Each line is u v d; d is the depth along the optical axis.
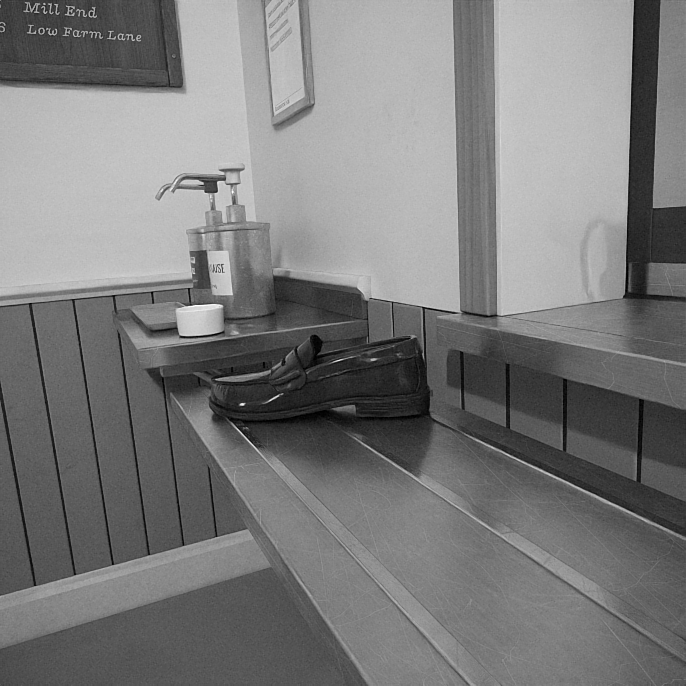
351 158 1.078
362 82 1.002
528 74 0.715
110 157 1.493
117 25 1.441
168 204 1.568
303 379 0.715
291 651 1.457
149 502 1.658
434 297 0.890
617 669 0.297
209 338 0.986
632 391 0.515
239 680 1.373
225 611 1.630
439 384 0.899
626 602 0.344
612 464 0.613
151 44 1.480
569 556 0.399
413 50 0.852
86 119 1.457
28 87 1.396
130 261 1.549
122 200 1.519
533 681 0.293
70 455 1.551
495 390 0.777
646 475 0.577
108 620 1.622
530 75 0.716
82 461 1.566
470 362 0.819
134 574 1.655
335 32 1.068
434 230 0.865
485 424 0.668
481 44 0.694
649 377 0.498
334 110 1.116
